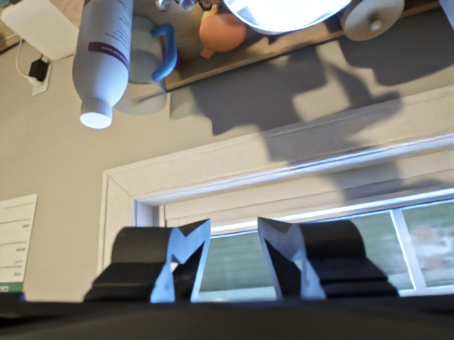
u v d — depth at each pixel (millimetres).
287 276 116
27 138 787
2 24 916
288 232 97
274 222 131
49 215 648
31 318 60
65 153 703
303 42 525
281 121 518
